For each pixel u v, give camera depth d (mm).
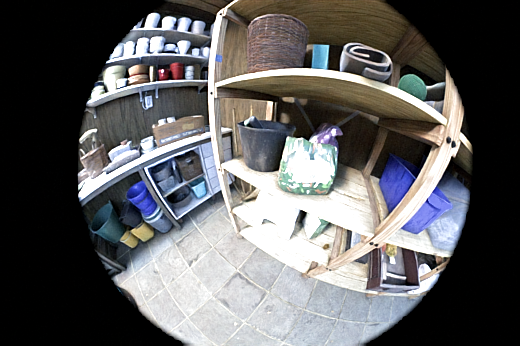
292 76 207
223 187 613
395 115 219
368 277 292
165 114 830
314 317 345
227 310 370
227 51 770
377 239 220
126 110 394
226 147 1258
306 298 514
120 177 314
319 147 346
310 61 530
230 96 404
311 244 541
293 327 282
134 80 271
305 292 565
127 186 569
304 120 753
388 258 342
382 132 421
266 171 490
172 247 692
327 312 364
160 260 511
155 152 558
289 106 765
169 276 430
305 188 364
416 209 128
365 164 564
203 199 1175
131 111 451
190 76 713
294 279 682
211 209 1271
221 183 606
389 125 300
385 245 420
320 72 167
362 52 103
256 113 943
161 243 667
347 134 628
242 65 782
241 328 249
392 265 289
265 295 544
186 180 933
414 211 132
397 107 148
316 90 312
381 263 276
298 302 487
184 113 1042
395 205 266
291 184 364
